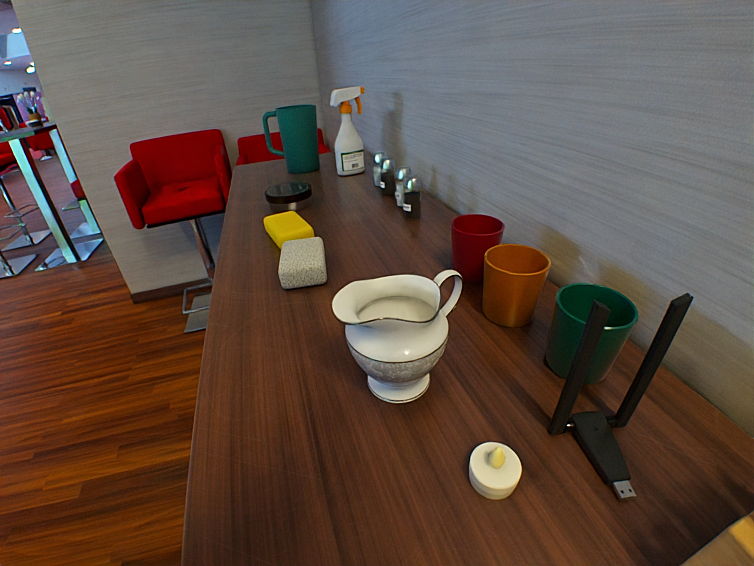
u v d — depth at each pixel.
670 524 0.215
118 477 1.152
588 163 0.390
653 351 0.236
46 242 3.101
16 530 0.969
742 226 0.254
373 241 0.610
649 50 0.290
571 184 0.422
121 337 1.829
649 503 0.229
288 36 1.691
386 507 0.243
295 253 0.507
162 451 1.245
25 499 1.060
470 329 0.403
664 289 0.334
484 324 0.409
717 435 0.266
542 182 0.470
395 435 0.293
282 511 0.242
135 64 1.530
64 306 2.119
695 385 0.318
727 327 0.281
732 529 0.140
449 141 0.686
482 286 0.477
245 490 0.256
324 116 1.928
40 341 1.818
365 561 0.213
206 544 0.222
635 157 0.333
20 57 8.768
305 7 1.647
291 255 0.503
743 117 0.235
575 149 0.403
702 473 0.241
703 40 0.246
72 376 1.582
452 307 0.338
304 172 1.026
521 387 0.328
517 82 0.467
